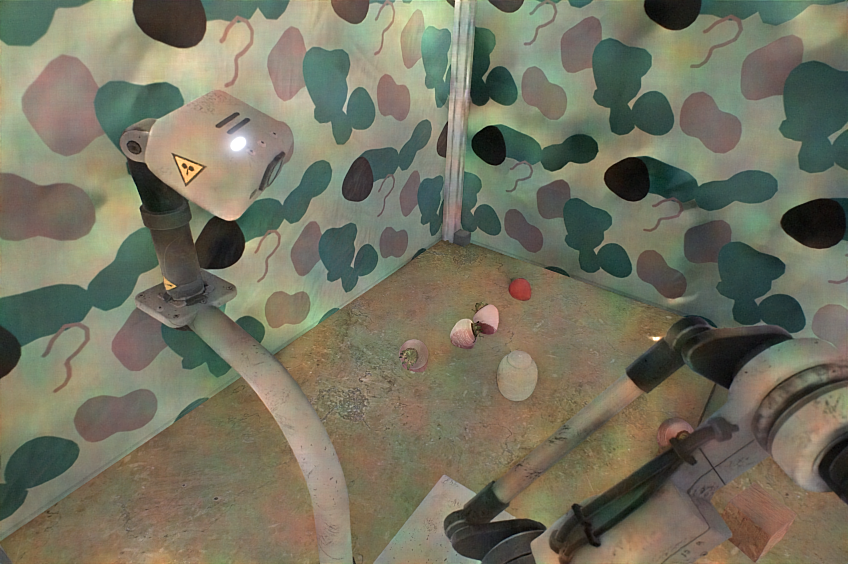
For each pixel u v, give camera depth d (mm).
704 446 299
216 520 633
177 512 641
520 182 1077
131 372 670
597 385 842
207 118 361
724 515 630
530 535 354
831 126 764
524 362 771
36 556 595
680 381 856
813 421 258
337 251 925
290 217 805
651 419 787
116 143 565
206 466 695
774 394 275
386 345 905
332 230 895
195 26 593
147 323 666
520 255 1153
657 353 318
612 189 976
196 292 448
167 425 745
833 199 798
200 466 695
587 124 952
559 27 911
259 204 748
